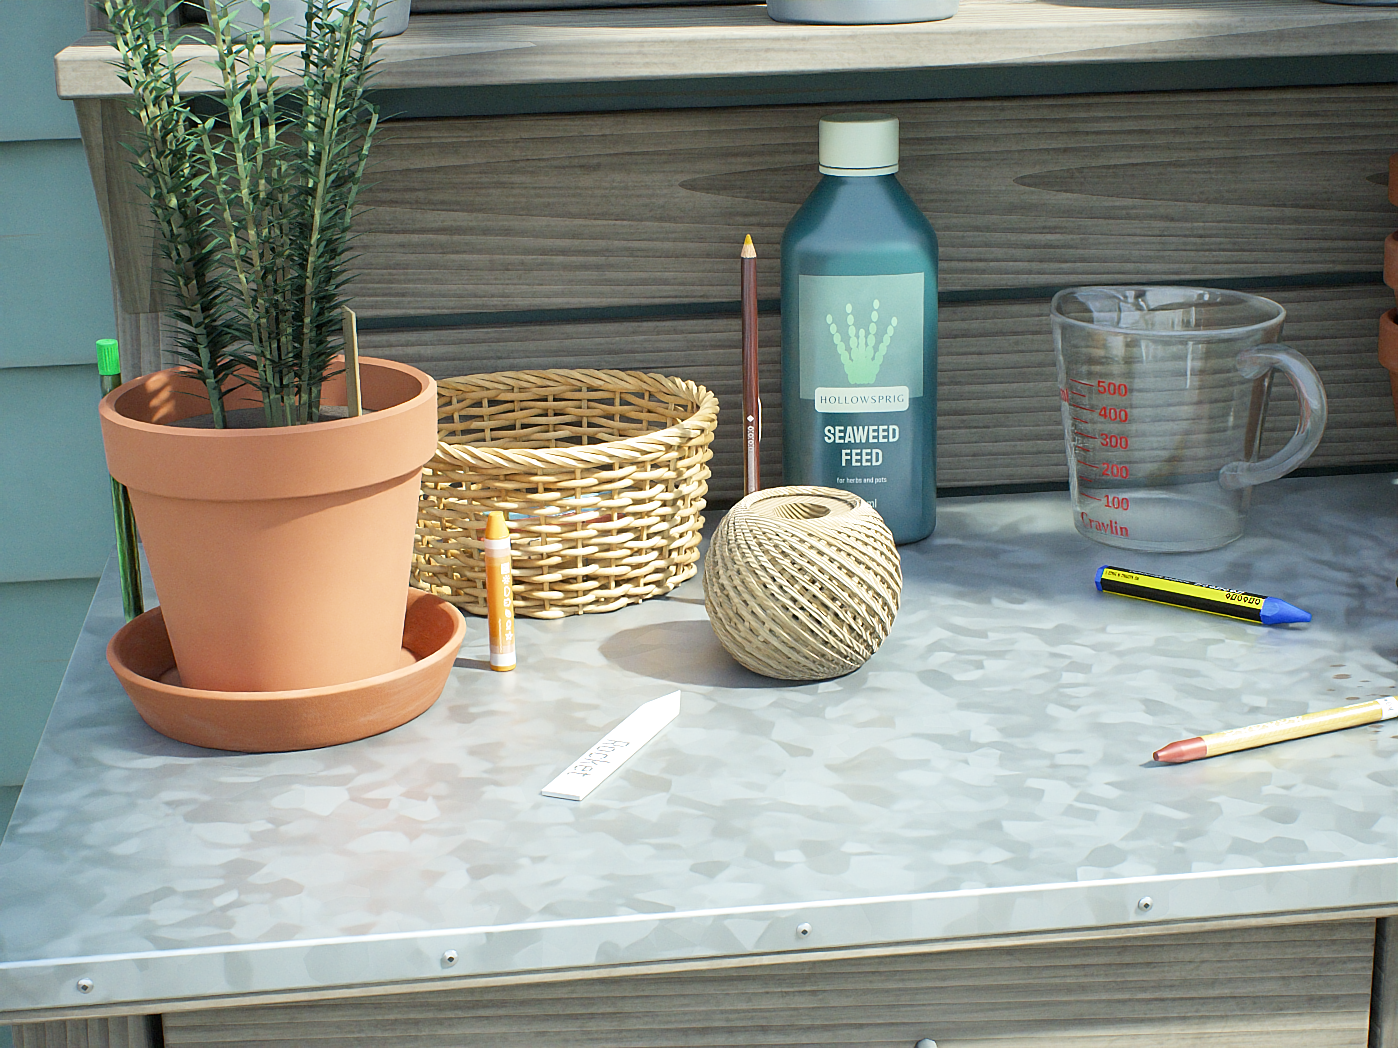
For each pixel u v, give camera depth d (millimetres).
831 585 979
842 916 806
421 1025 824
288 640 941
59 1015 782
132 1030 808
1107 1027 858
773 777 907
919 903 808
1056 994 852
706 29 1080
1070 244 1246
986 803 880
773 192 1218
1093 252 1249
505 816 877
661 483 1093
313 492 911
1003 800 882
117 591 1145
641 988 830
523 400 1233
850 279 1144
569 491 1070
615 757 922
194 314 943
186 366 951
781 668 998
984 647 1042
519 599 1106
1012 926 815
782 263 1159
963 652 1037
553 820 873
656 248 1219
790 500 1027
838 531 986
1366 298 1276
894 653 1037
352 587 944
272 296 921
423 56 1049
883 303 1147
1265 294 1268
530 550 1077
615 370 1204
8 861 849
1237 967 858
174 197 925
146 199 1112
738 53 1066
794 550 982
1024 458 1278
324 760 933
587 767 913
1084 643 1045
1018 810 873
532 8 1227
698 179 1211
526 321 1269
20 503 1267
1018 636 1055
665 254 1220
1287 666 1012
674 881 821
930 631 1064
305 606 937
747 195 1217
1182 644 1041
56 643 1295
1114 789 889
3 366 1240
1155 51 1090
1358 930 860
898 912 808
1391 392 1293
